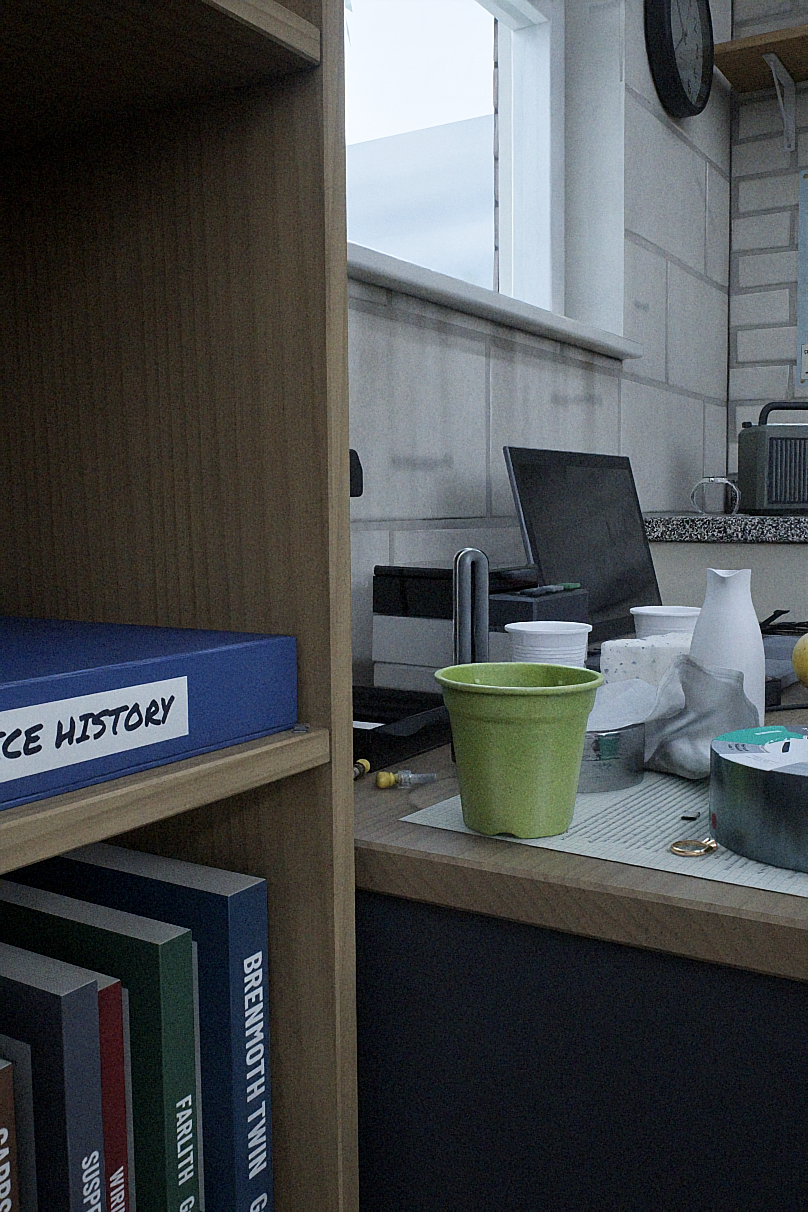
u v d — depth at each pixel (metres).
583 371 1.606
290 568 0.558
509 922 0.561
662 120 1.861
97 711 0.440
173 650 0.496
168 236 0.585
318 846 0.562
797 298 2.160
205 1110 0.560
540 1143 0.561
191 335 0.582
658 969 0.520
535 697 0.572
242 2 0.475
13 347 0.656
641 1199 0.534
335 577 0.547
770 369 2.198
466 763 0.600
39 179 0.634
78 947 0.536
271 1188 0.578
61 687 0.424
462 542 1.313
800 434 1.801
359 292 1.109
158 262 0.590
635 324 1.779
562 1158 0.555
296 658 0.560
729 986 0.503
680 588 1.784
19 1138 0.475
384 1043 0.609
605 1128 0.541
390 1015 0.605
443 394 1.262
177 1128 0.521
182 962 0.520
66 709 0.426
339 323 0.542
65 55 0.509
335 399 0.542
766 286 2.192
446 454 1.272
